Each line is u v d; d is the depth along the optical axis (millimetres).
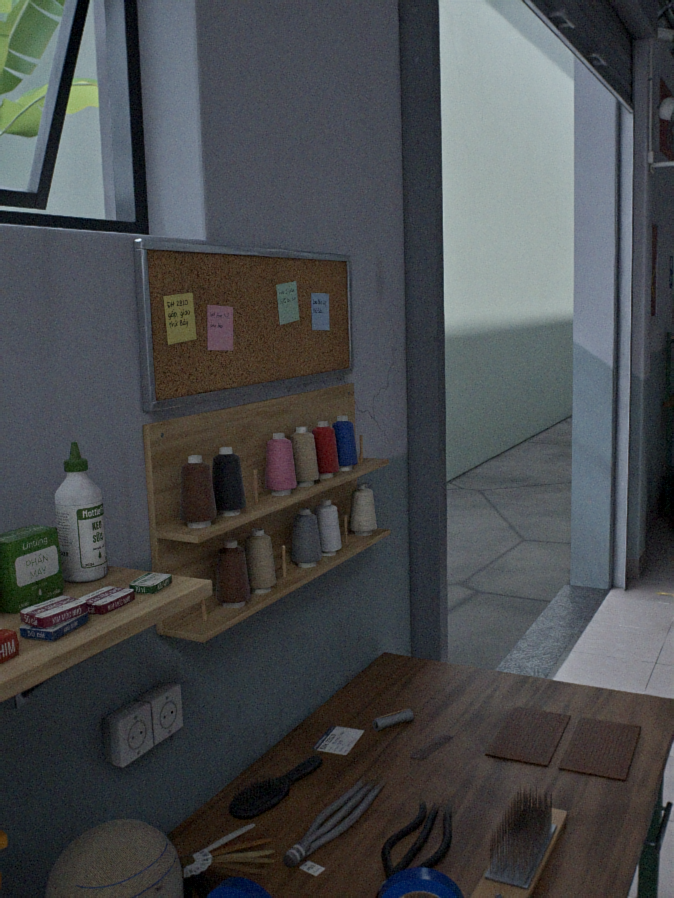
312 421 1818
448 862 1352
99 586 1089
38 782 1207
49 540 1033
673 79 6519
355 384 2019
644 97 4741
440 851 1361
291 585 1614
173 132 1490
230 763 1633
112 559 1324
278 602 1761
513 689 1958
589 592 4957
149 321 1348
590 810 1477
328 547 1783
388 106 2106
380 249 2103
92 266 1257
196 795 1541
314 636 1901
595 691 1932
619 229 4718
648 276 4991
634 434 5047
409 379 2269
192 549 1475
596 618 4548
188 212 1501
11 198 1518
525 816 1352
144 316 1340
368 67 2002
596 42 3785
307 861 1365
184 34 1451
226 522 1431
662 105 4773
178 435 1428
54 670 869
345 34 1897
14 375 1141
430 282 2202
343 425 1827
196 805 1542
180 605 1047
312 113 1788
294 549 1719
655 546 5820
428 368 2240
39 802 1210
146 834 1144
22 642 908
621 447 4893
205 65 1465
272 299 1664
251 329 1605
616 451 4909
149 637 1409
